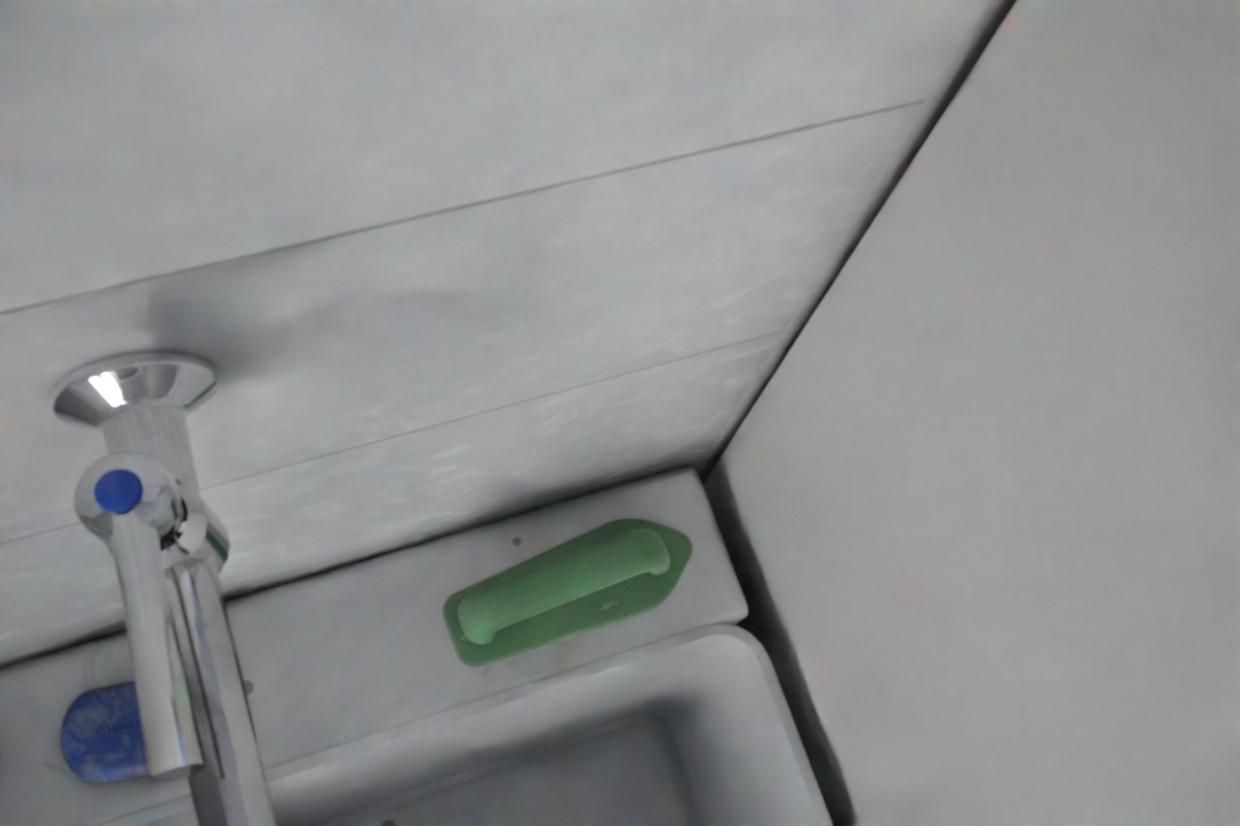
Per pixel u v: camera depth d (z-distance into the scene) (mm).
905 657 577
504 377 515
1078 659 421
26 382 374
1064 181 352
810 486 639
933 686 554
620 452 702
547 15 286
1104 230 341
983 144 388
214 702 361
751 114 367
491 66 298
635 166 373
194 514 366
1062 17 332
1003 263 396
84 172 284
